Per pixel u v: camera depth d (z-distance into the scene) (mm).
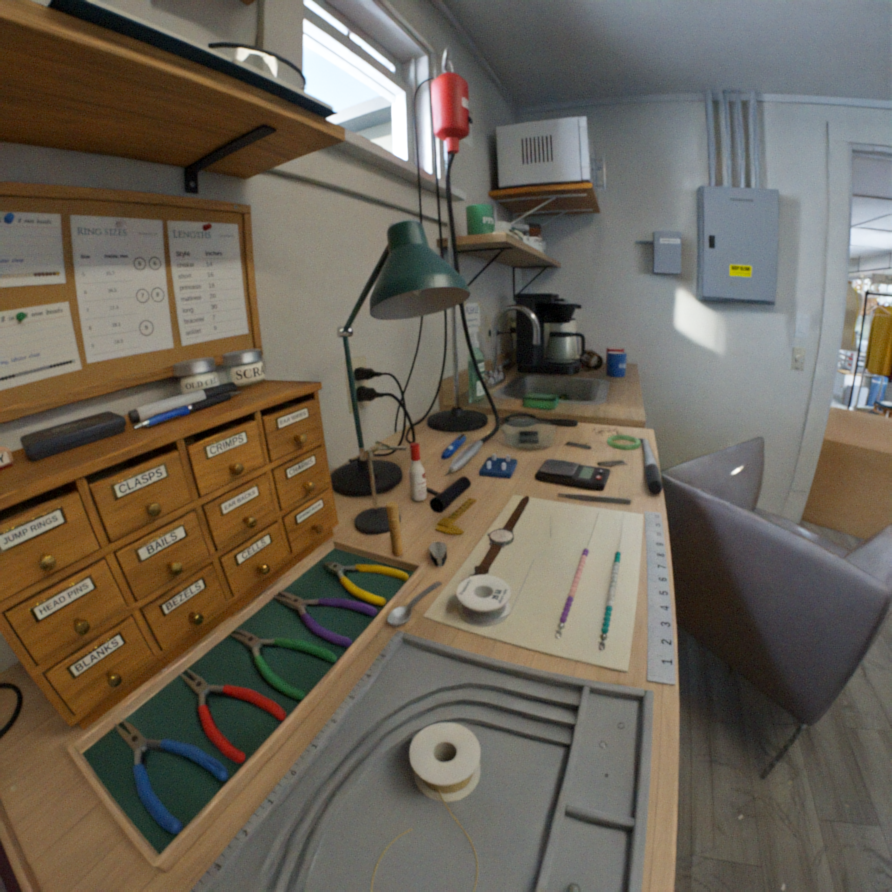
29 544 194
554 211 1668
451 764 209
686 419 1823
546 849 165
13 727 200
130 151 322
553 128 1247
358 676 316
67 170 281
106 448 264
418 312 494
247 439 385
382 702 286
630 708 263
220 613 359
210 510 347
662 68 1177
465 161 1210
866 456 1569
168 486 304
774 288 1381
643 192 1588
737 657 817
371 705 282
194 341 466
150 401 426
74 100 206
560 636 350
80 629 214
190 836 160
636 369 1693
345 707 270
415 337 1040
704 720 946
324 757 234
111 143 292
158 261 399
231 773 211
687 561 975
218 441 352
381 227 841
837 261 1287
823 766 697
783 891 466
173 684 278
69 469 222
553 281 1900
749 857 554
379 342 892
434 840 179
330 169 639
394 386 970
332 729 251
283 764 228
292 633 357
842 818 559
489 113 1371
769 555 744
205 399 379
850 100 1033
